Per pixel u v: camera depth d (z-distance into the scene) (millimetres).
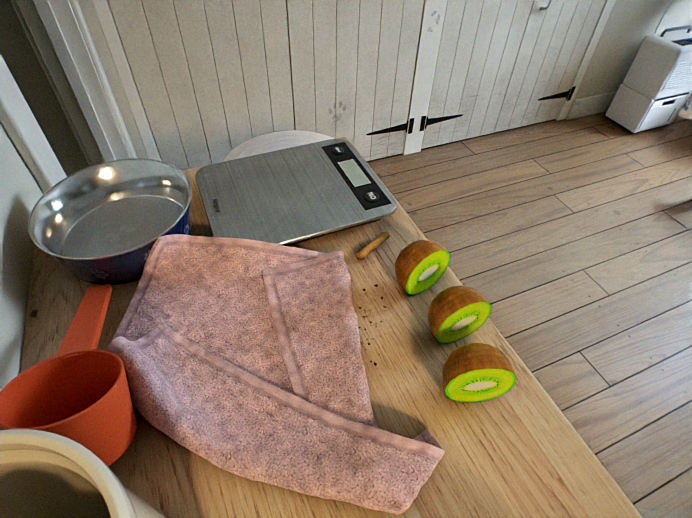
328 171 527
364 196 494
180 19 1322
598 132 2296
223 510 290
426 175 1989
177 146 1611
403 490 284
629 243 1702
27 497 200
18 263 416
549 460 316
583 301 1495
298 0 1419
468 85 1955
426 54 1751
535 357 1338
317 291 412
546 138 2239
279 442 311
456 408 343
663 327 1424
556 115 2342
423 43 1710
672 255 1660
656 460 1125
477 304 352
